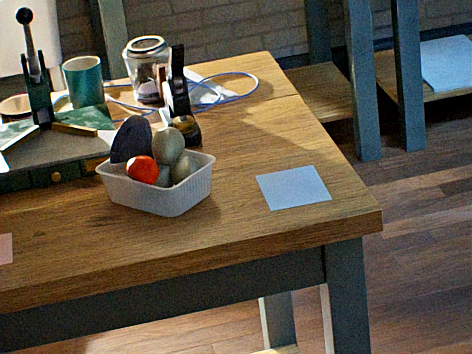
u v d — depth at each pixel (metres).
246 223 2.139
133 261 2.070
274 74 2.703
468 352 3.206
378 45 4.765
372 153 4.219
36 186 2.345
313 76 4.515
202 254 2.089
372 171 4.161
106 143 2.372
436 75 4.368
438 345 3.251
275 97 2.594
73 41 4.508
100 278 2.066
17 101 2.641
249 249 2.105
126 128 2.265
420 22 4.778
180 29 4.580
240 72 2.724
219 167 2.340
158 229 2.157
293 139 2.409
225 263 2.106
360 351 2.282
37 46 3.854
